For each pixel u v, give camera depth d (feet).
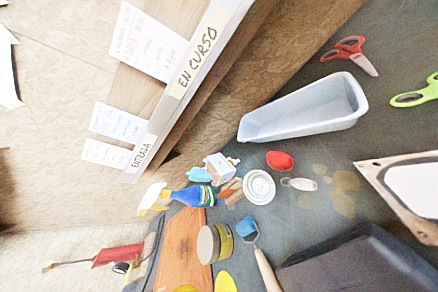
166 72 0.611
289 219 0.684
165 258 1.490
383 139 0.549
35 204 1.628
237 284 0.732
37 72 0.833
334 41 1.065
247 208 0.937
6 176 1.271
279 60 1.165
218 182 1.113
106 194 1.842
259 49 1.064
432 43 0.574
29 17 0.686
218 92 1.227
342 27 1.071
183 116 0.844
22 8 0.662
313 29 1.063
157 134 0.748
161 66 0.596
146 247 2.012
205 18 0.467
